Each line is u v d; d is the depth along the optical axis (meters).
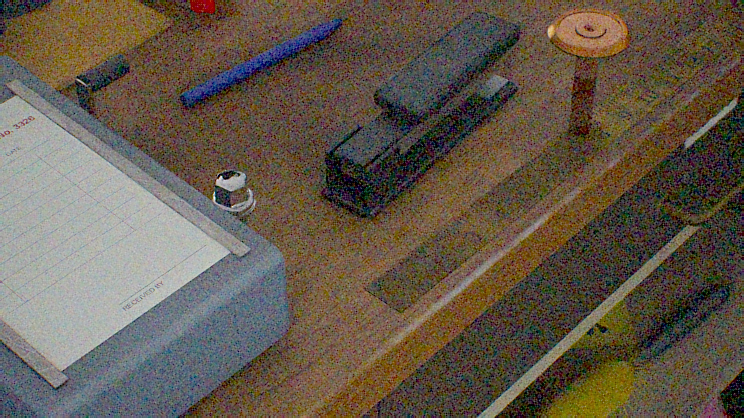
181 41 0.945
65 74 0.911
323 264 0.775
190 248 0.694
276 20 0.962
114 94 0.900
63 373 0.635
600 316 1.022
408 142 0.820
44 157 0.742
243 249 0.693
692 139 0.993
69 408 0.624
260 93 0.898
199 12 0.967
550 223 0.809
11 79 0.791
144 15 0.963
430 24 0.955
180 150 0.855
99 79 0.791
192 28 0.957
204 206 0.718
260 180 0.832
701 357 1.365
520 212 0.804
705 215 0.996
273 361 0.721
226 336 0.689
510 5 0.971
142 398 0.659
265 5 0.977
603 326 1.396
